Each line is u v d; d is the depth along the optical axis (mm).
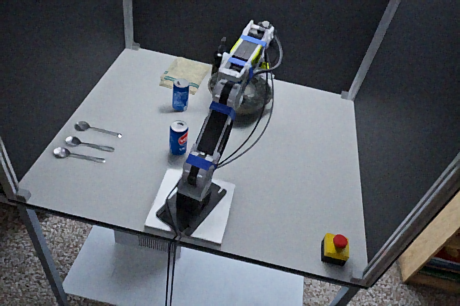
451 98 874
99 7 1400
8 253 1933
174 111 1491
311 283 2068
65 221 2110
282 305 1720
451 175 746
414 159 987
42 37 1091
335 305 1206
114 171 1234
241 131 1467
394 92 1241
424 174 916
